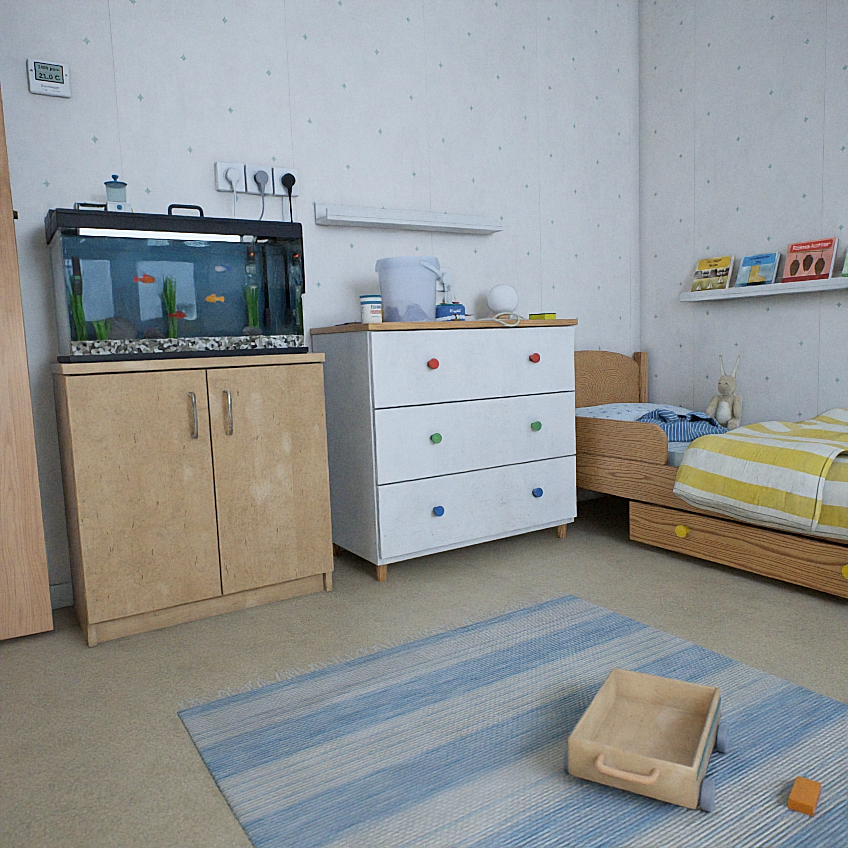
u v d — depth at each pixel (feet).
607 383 10.134
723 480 6.541
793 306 8.608
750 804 3.502
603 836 3.318
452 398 7.188
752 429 7.129
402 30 8.169
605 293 10.198
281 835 3.411
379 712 4.513
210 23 7.037
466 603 6.381
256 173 7.203
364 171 8.043
